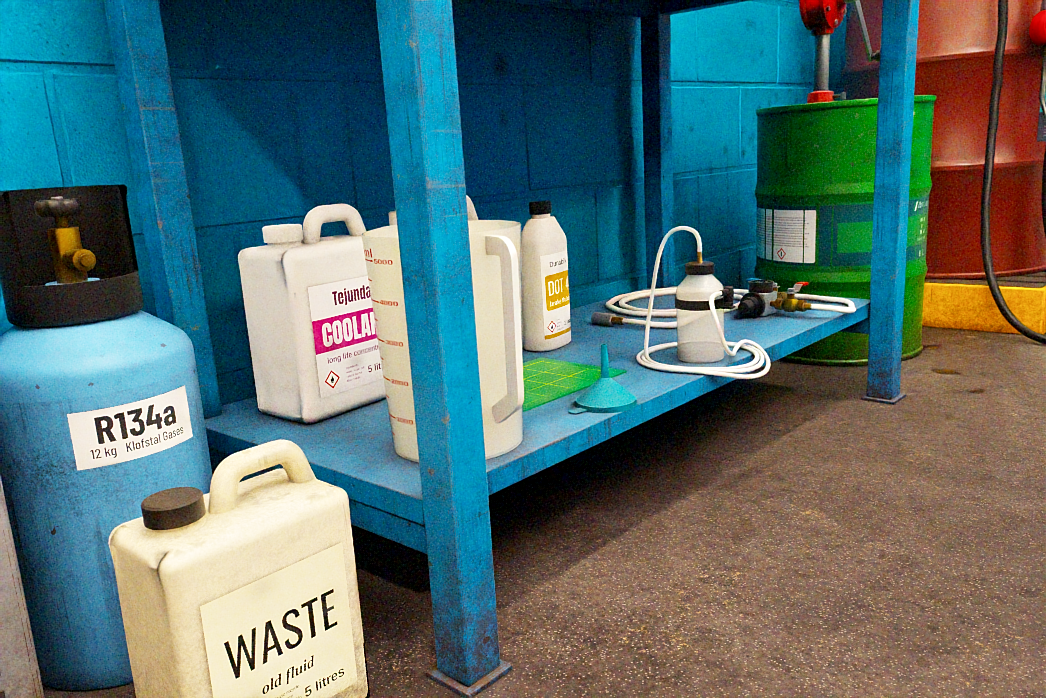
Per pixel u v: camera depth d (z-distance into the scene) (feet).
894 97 5.326
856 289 6.518
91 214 3.277
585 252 6.483
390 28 2.516
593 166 6.439
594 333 5.296
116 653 3.090
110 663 3.092
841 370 6.570
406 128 2.560
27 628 2.469
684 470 4.783
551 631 3.282
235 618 2.489
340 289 3.816
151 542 2.447
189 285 3.866
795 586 3.505
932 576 3.528
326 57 4.642
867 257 6.461
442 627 2.966
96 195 3.257
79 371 2.875
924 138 6.433
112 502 2.987
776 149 6.650
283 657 2.627
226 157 4.280
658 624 3.287
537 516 4.303
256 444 3.601
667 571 3.682
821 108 6.305
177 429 3.130
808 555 3.752
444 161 2.592
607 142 6.533
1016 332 7.338
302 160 4.597
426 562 3.893
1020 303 7.273
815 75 6.464
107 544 3.004
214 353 4.347
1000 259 7.767
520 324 3.011
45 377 2.850
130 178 3.953
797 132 6.462
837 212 6.426
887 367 5.696
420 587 3.674
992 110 7.268
